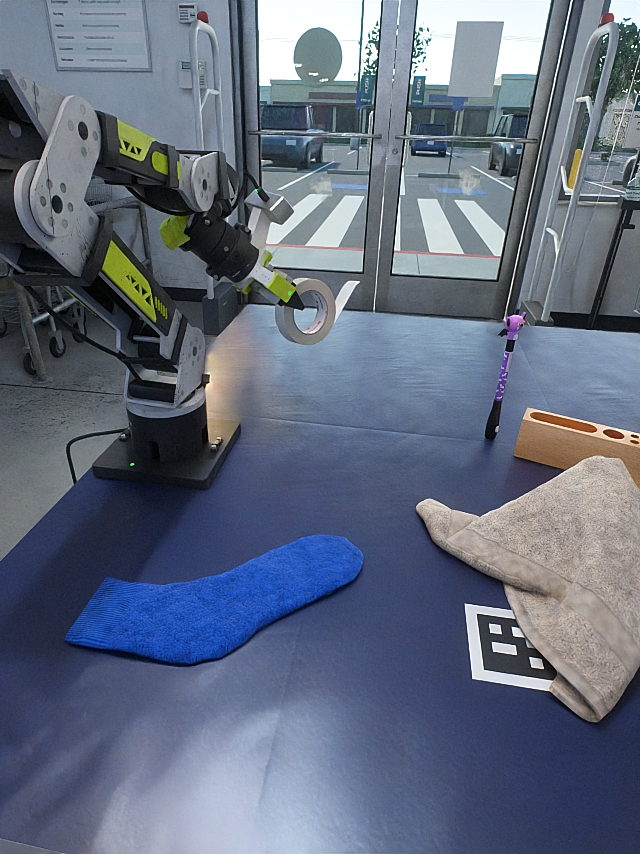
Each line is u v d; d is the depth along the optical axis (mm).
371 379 894
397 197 3478
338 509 590
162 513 576
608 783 348
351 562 506
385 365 948
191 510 582
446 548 525
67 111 374
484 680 411
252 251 685
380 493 617
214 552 526
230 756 357
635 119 2943
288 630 447
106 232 432
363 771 351
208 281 3202
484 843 317
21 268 429
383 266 3699
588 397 854
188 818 325
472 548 510
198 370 644
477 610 470
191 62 2660
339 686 404
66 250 400
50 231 375
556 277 2908
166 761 353
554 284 2927
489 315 3761
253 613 451
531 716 387
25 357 2709
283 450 693
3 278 3626
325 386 866
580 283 3531
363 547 537
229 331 1083
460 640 442
